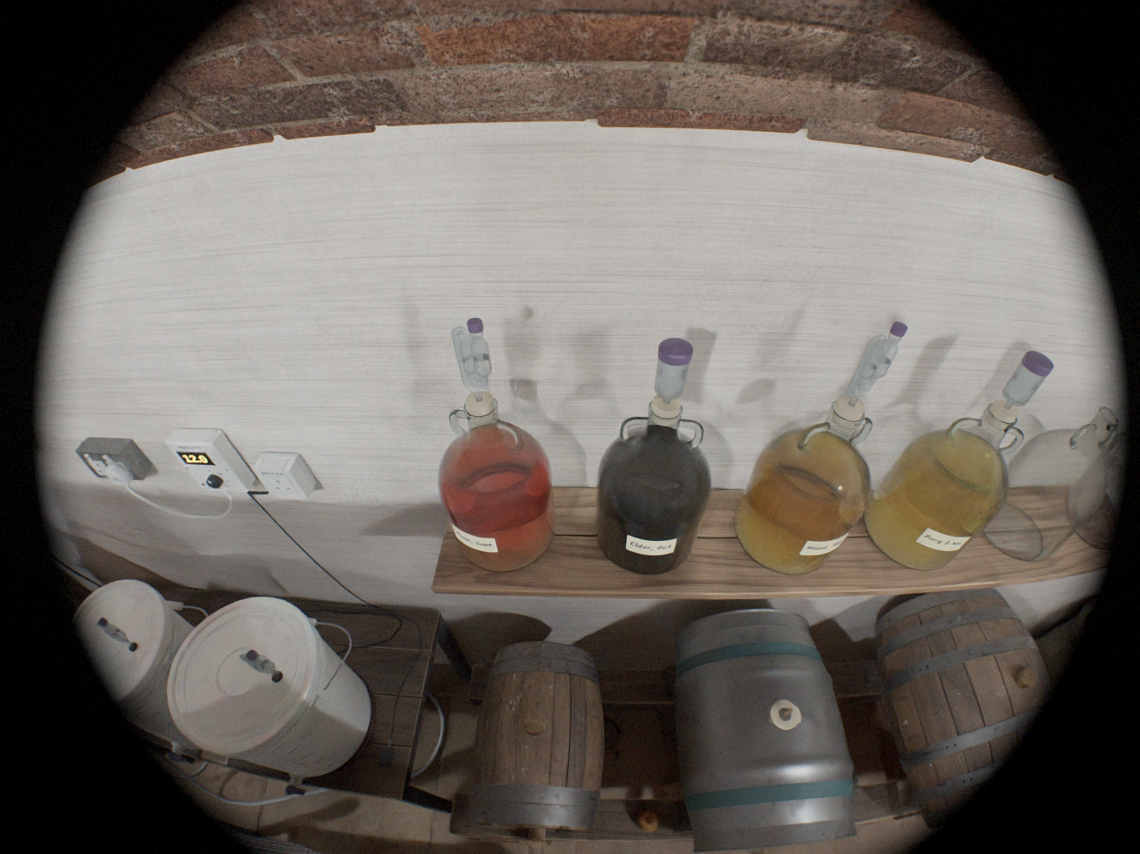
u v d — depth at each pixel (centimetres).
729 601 127.8
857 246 56.5
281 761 82.7
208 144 47.2
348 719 96.7
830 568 78.4
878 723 149.4
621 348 68.7
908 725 100.4
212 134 46.3
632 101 43.5
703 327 65.8
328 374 73.4
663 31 33.5
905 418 77.3
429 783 143.2
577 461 87.0
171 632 88.6
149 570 131.0
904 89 37.9
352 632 126.8
